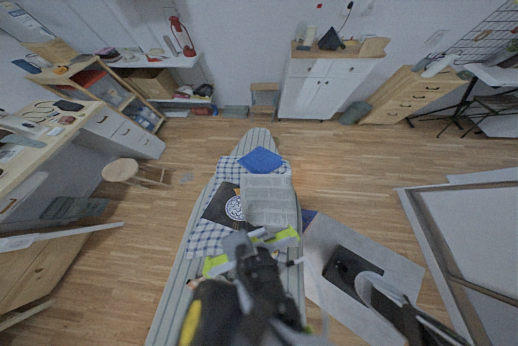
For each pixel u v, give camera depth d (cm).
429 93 111.8
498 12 82.3
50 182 105.1
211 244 32.8
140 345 79.6
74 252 98.6
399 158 138.2
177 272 30.5
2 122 64.5
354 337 78.1
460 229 82.6
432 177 126.3
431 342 16.4
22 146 70.5
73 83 90.5
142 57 114.3
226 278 29.6
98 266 100.4
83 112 83.6
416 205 105.9
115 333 82.4
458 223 83.8
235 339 7.2
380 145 147.5
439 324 17.1
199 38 109.0
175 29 95.0
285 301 11.3
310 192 123.3
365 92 145.8
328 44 88.2
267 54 116.5
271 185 34.7
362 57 87.8
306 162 139.9
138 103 167.7
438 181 124.1
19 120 68.7
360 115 143.7
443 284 83.3
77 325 84.8
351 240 39.4
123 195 128.7
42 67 93.2
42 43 83.5
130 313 86.7
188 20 98.3
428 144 145.7
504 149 138.9
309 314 83.5
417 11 84.6
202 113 177.1
